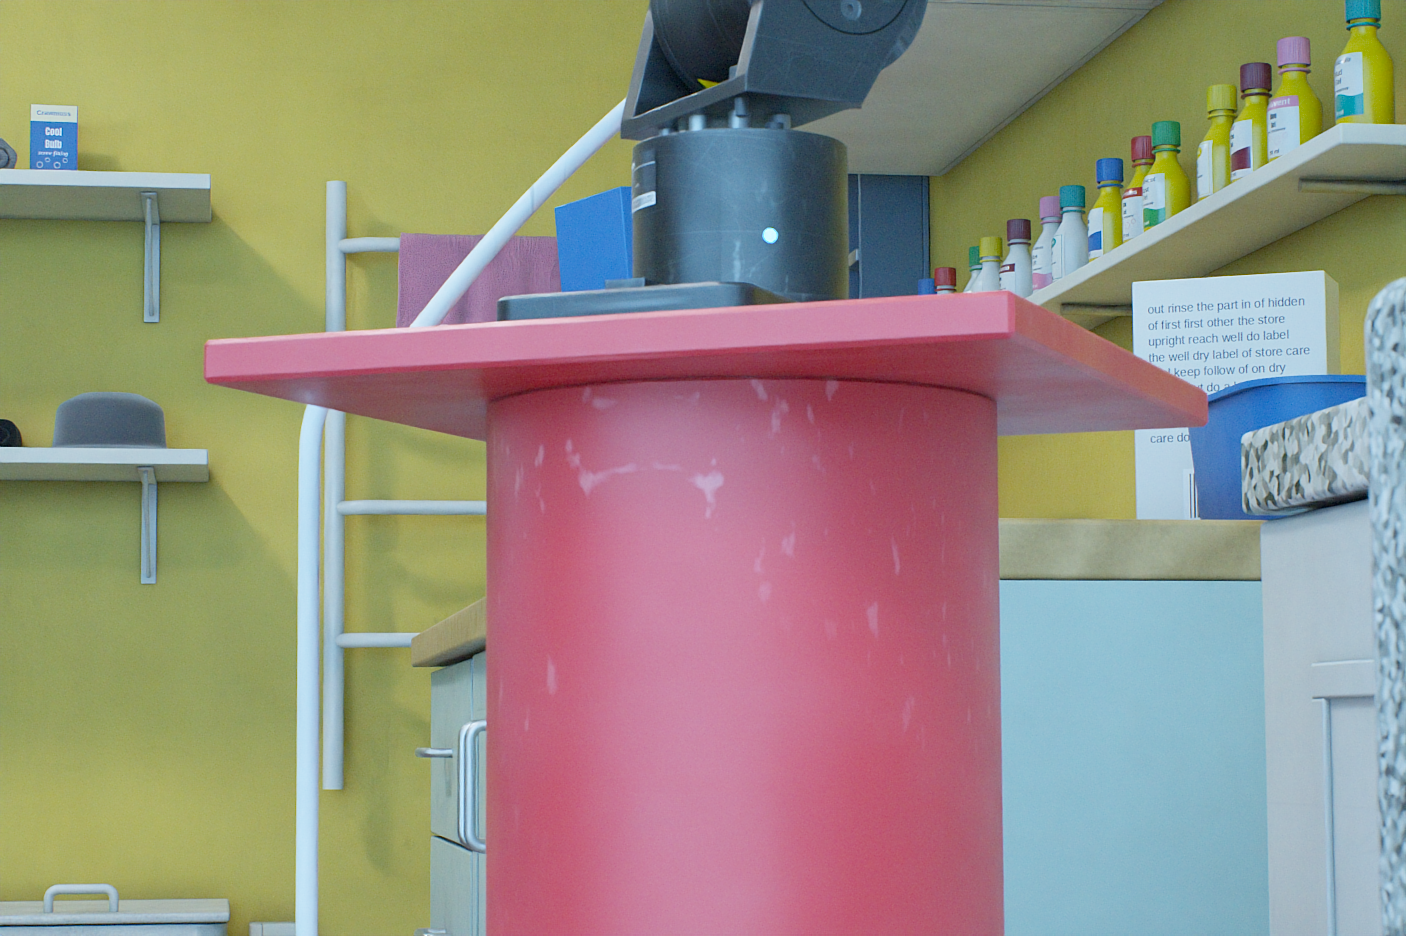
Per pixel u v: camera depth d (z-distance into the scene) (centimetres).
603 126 100.3
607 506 81.5
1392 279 215.3
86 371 409.6
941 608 82.4
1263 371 199.6
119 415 391.3
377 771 410.8
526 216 99.6
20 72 411.9
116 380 410.1
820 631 80.4
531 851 82.5
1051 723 161.4
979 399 84.9
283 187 416.1
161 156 413.8
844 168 87.9
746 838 79.6
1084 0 267.7
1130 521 163.3
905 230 355.9
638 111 91.0
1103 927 160.9
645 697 80.5
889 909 80.5
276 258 415.0
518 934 82.9
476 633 250.1
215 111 415.6
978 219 333.7
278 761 408.8
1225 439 182.0
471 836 243.4
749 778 79.8
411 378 81.0
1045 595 162.0
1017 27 277.7
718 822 79.7
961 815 82.6
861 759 80.4
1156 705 162.4
